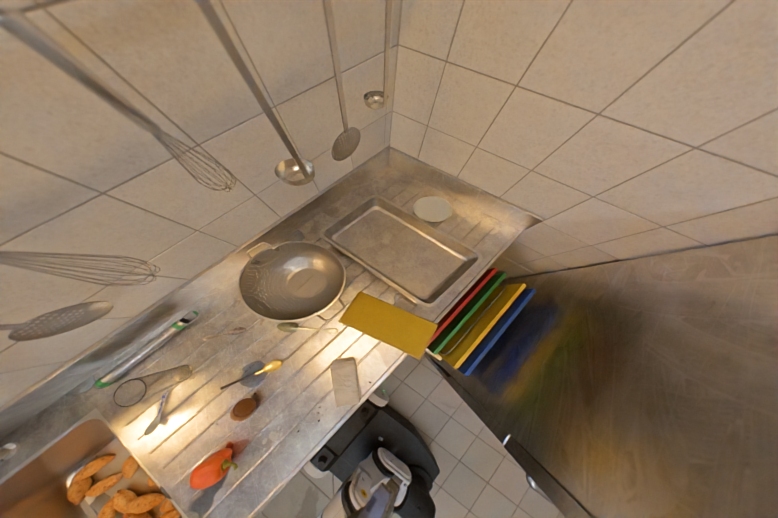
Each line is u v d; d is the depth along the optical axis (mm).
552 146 546
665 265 562
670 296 487
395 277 751
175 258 569
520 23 398
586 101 438
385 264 770
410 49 543
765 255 415
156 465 579
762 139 355
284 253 732
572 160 548
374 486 880
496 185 759
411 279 748
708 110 361
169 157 388
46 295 418
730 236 495
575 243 781
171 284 631
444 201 906
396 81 637
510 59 449
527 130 548
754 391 296
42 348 498
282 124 493
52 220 342
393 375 1423
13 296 382
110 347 627
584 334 577
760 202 420
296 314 660
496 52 452
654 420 346
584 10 346
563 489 362
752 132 355
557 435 431
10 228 316
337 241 805
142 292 578
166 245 521
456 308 827
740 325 361
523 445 464
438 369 1041
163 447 594
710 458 279
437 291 715
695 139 397
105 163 335
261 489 561
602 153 498
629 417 372
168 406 631
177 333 711
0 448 587
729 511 243
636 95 392
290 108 477
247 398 613
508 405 574
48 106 261
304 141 574
